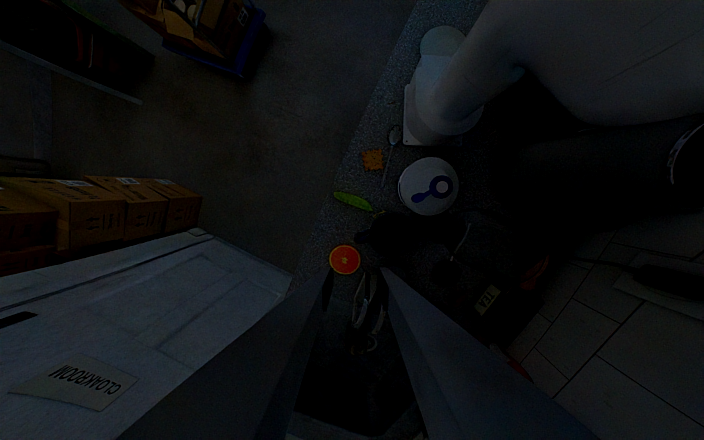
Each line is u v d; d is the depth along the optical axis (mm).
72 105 1279
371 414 563
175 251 1054
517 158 305
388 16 1060
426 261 389
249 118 1227
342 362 653
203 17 733
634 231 270
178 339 645
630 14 80
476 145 343
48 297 556
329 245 395
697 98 85
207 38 771
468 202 363
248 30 973
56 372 436
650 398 209
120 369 480
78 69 1224
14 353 449
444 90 214
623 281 255
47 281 592
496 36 118
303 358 52
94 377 447
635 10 79
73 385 427
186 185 1341
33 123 1324
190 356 614
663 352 212
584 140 203
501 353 333
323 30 1098
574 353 277
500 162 310
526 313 316
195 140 1275
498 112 329
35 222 617
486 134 338
